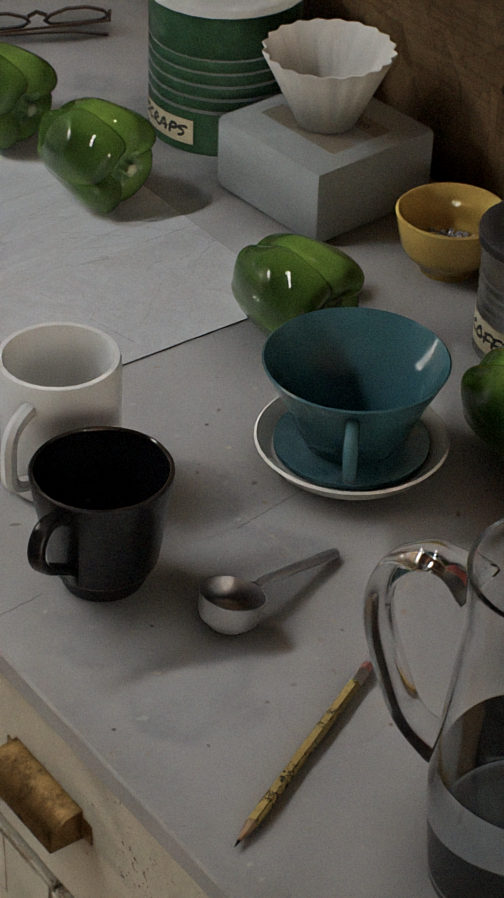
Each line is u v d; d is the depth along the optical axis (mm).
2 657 1355
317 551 1441
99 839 1360
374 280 1709
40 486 1381
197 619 1384
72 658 1352
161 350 1625
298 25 1778
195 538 1449
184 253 1732
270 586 1412
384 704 1326
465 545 1450
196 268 1715
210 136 1850
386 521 1469
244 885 1208
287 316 1582
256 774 1276
